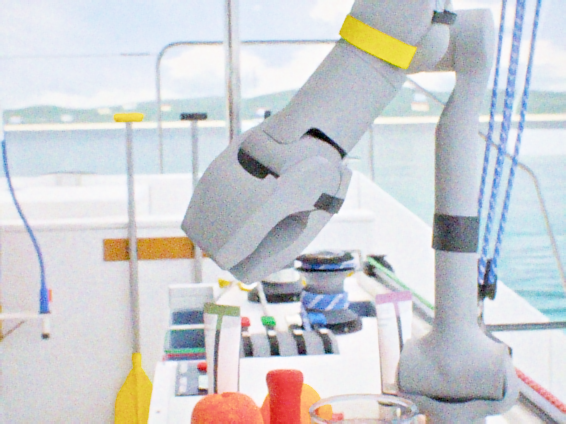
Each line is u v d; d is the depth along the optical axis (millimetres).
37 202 3508
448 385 1014
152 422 1276
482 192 1633
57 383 3416
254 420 1102
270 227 770
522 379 1330
